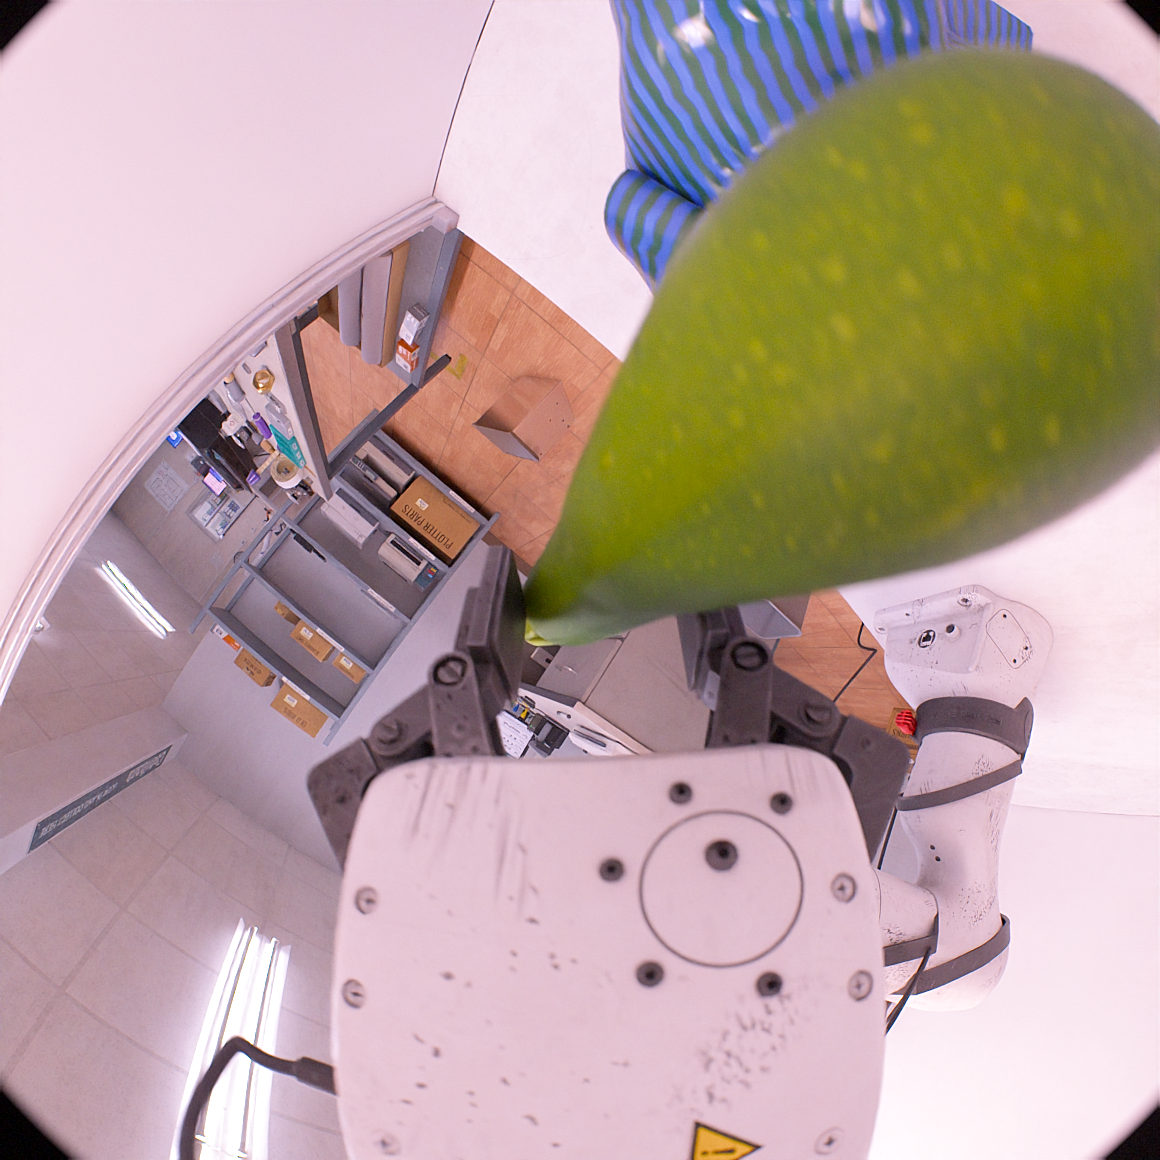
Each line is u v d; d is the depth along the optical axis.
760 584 0.054
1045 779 0.493
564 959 0.054
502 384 1.792
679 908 0.059
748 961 0.051
